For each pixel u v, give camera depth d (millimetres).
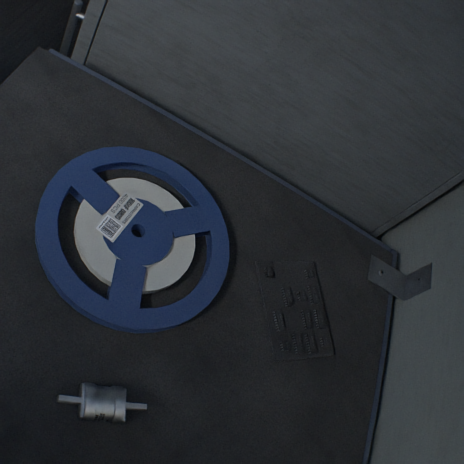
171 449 359
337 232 545
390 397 482
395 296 545
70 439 329
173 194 465
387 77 453
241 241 478
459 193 544
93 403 321
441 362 440
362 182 580
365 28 417
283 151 579
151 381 377
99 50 528
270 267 467
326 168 580
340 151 551
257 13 439
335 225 548
